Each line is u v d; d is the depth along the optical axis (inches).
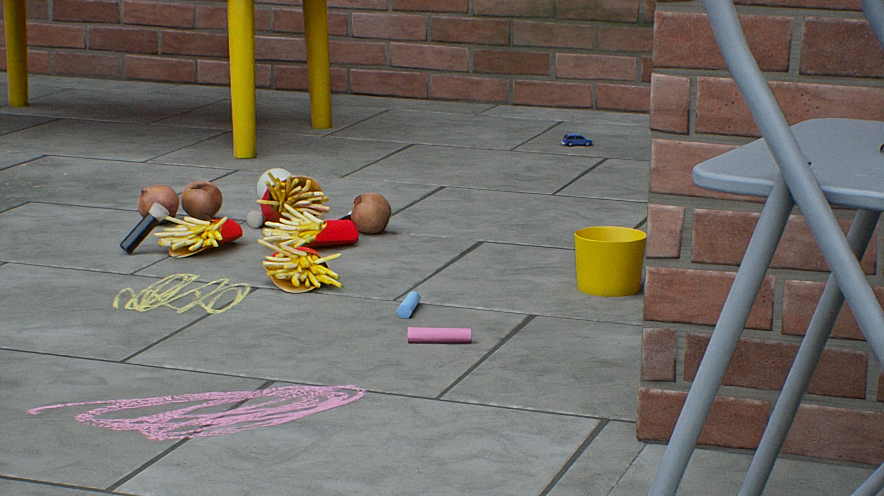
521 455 88.00
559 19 189.40
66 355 103.16
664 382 89.07
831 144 65.79
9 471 84.86
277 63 200.49
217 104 191.02
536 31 190.38
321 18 174.41
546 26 189.92
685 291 87.50
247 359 102.56
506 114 187.42
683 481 84.88
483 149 168.23
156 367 101.20
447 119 183.99
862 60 82.34
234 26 159.21
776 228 59.35
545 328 109.71
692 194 86.30
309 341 106.21
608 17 187.68
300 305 113.96
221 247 128.68
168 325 109.36
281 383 98.44
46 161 159.27
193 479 84.09
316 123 177.39
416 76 195.68
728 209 86.01
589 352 104.93
